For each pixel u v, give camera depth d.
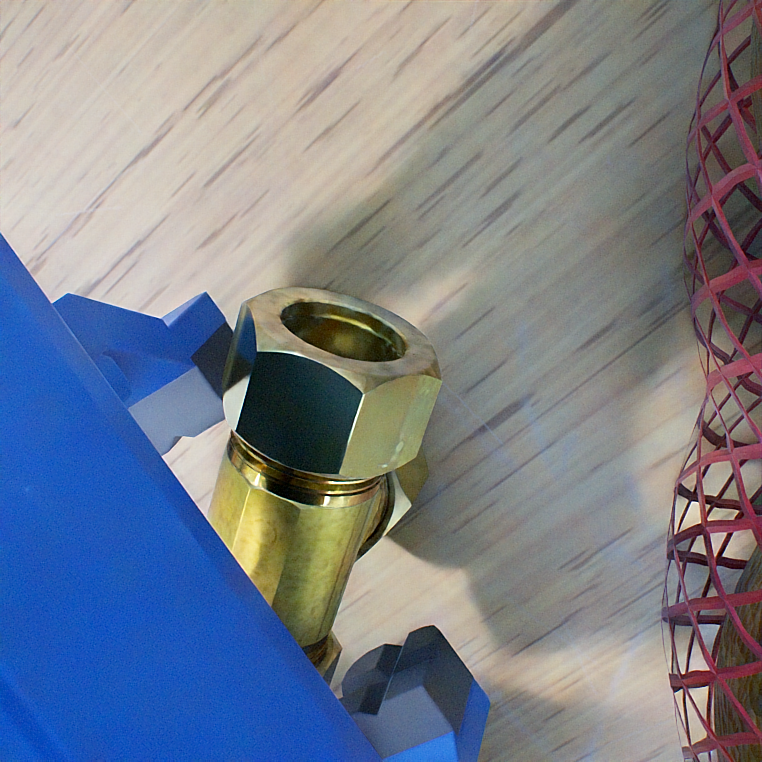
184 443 0.205
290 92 0.180
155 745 0.109
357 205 0.183
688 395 0.179
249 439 0.152
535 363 0.183
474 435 0.190
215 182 0.188
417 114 0.176
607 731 0.201
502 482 0.191
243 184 0.187
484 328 0.184
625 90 0.167
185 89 0.184
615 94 0.167
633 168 0.170
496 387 0.186
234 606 0.128
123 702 0.108
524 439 0.188
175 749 0.111
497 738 0.207
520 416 0.187
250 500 0.156
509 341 0.183
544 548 0.193
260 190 0.187
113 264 0.198
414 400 0.153
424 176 0.179
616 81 0.167
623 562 0.190
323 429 0.148
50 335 0.123
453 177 0.178
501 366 0.185
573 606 0.195
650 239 0.173
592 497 0.188
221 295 0.194
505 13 0.168
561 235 0.176
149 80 0.186
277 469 0.154
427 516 0.197
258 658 0.127
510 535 0.194
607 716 0.200
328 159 0.182
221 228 0.190
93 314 0.145
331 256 0.187
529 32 0.168
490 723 0.207
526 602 0.197
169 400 0.165
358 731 0.138
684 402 0.179
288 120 0.182
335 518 0.157
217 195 0.189
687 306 0.174
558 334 0.181
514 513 0.193
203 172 0.188
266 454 0.152
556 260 0.177
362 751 0.136
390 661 0.189
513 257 0.179
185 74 0.184
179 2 0.180
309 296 0.163
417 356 0.155
